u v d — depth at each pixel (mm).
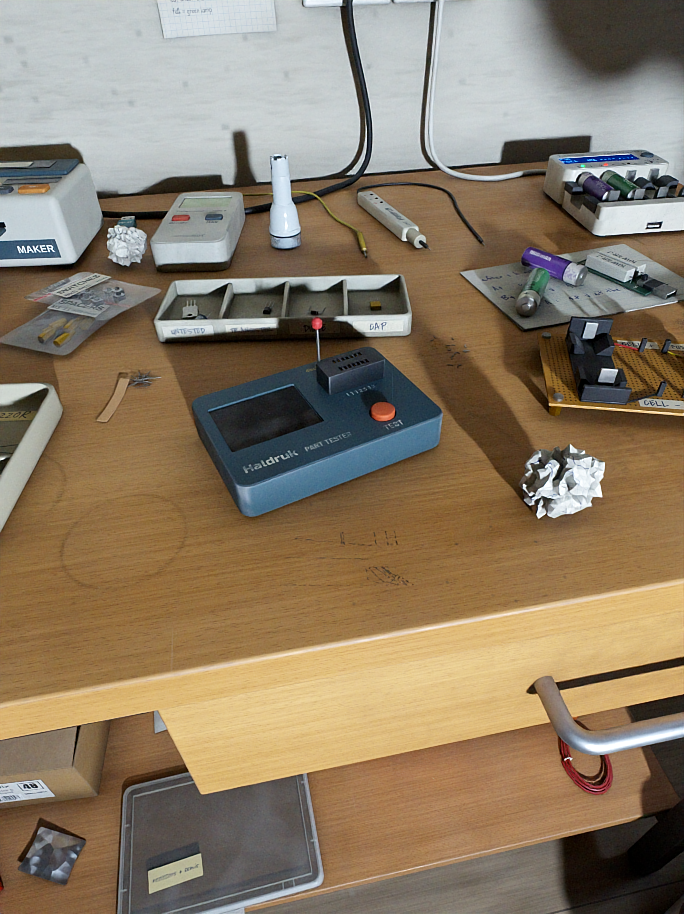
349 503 273
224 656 217
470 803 714
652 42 622
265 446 271
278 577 243
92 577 245
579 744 259
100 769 746
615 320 393
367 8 557
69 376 359
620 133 679
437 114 629
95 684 210
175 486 285
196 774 281
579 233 505
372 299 416
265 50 564
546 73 623
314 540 257
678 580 237
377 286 422
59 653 219
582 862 800
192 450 304
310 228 529
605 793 719
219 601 235
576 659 275
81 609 233
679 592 242
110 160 601
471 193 588
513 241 496
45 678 212
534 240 497
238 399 300
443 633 228
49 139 579
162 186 626
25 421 319
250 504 260
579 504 248
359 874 663
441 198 579
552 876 789
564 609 233
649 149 698
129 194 625
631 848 791
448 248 488
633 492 274
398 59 589
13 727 215
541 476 249
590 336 350
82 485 287
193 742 259
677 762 892
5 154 580
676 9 605
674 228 495
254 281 419
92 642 222
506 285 432
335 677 243
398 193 594
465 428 312
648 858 752
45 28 523
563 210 547
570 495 248
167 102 577
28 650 221
